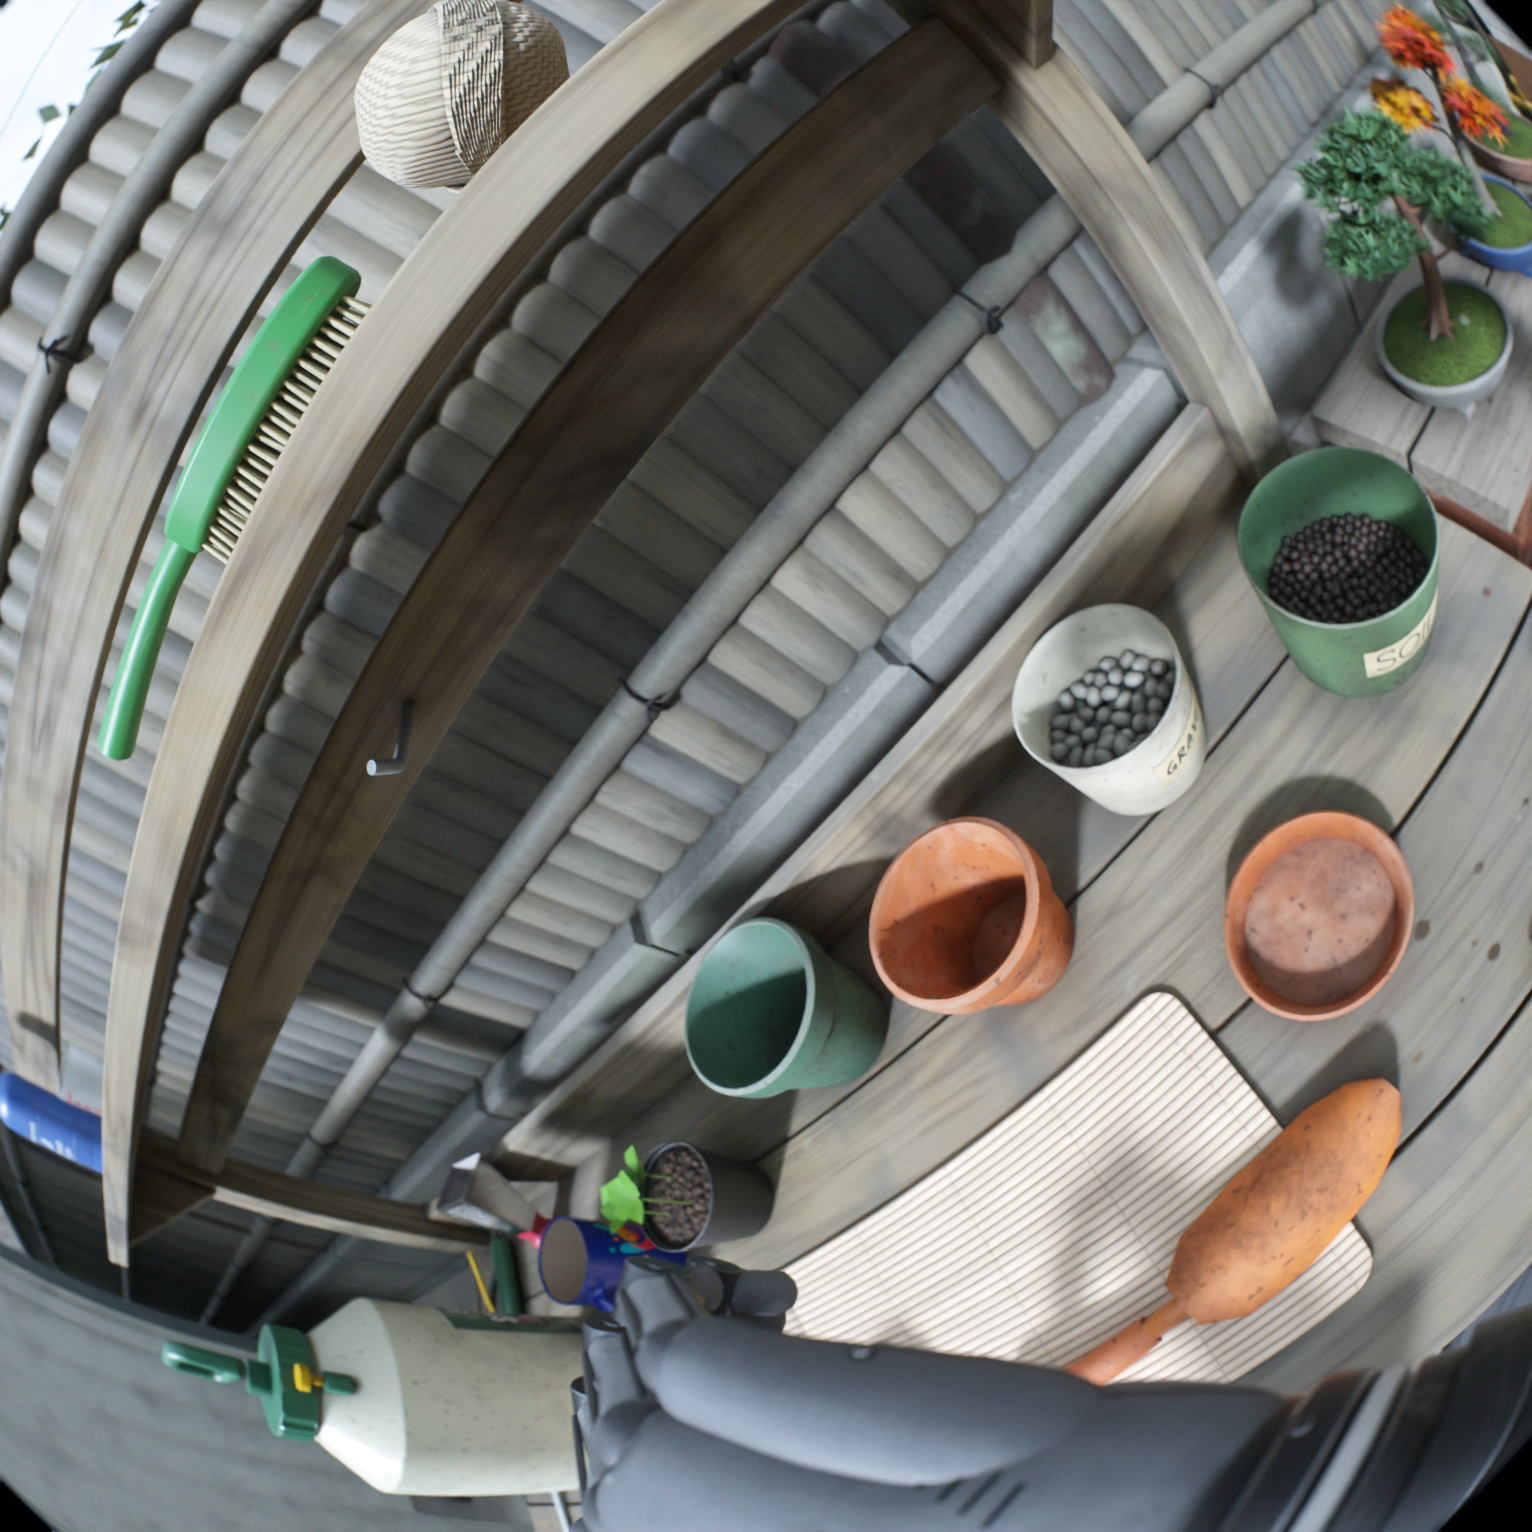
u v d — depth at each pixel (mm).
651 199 424
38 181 196
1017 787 511
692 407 524
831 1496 53
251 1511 497
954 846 435
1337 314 581
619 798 705
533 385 477
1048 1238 332
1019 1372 62
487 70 126
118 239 278
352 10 251
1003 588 650
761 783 740
